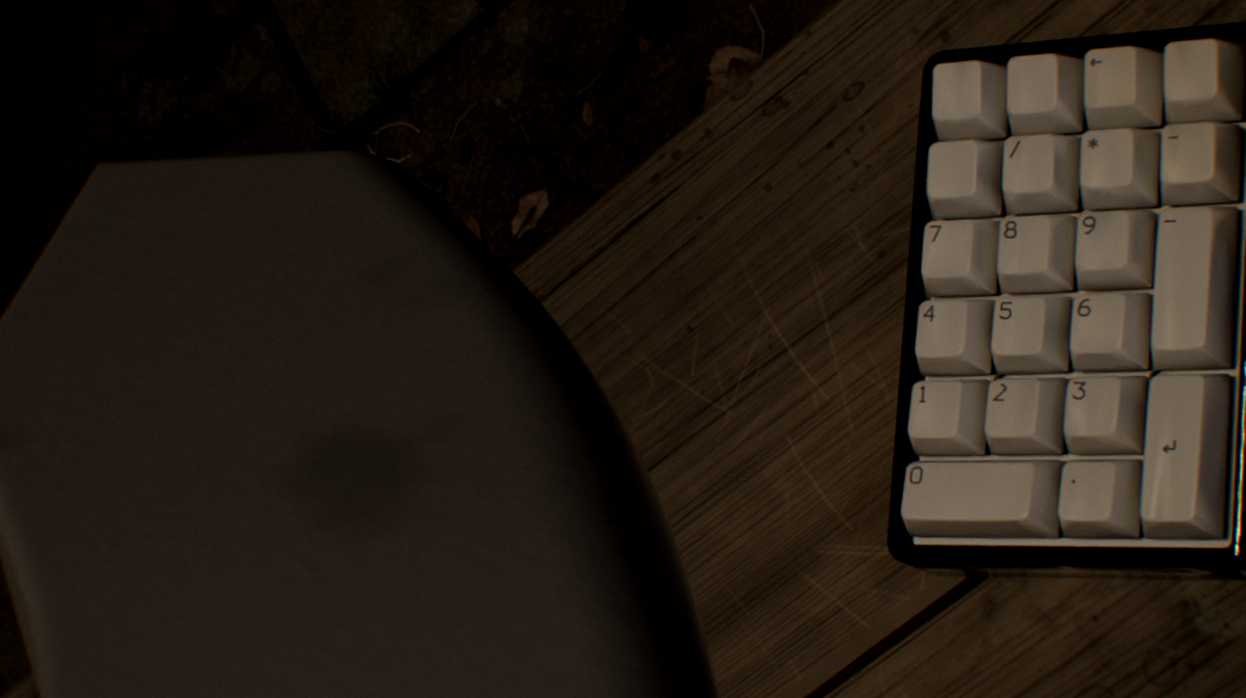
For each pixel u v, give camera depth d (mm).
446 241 101
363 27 1792
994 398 584
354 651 73
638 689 71
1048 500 577
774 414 648
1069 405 574
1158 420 563
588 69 1683
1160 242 573
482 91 1723
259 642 73
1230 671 573
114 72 1903
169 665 73
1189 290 567
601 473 83
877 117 653
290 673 72
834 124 659
